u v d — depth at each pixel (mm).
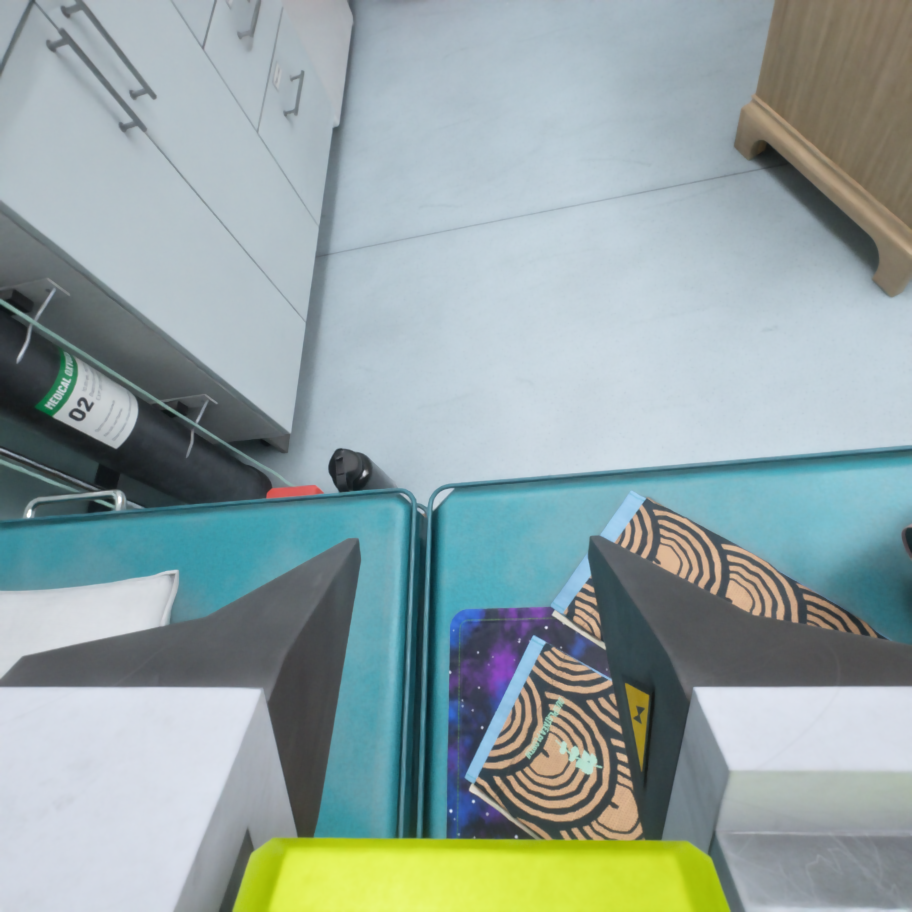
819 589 424
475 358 1418
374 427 1424
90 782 61
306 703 90
